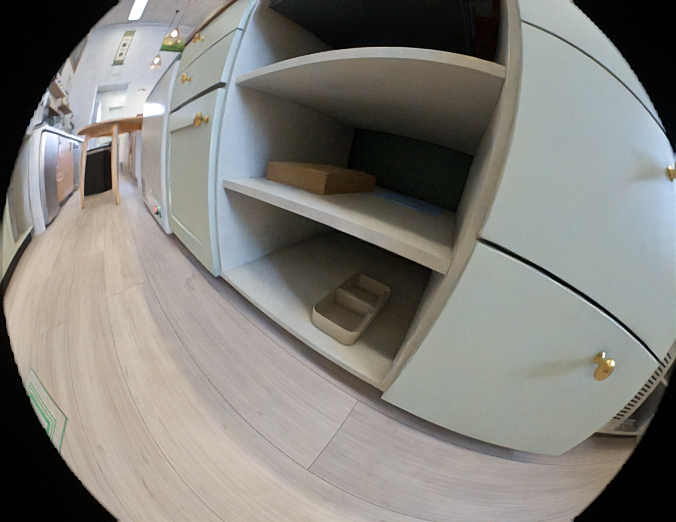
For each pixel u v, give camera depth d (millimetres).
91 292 333
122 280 449
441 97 232
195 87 316
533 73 75
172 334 386
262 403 328
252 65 286
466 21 136
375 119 514
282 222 635
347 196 421
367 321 401
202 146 351
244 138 386
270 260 606
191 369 333
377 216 317
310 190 390
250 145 410
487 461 234
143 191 962
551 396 144
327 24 247
